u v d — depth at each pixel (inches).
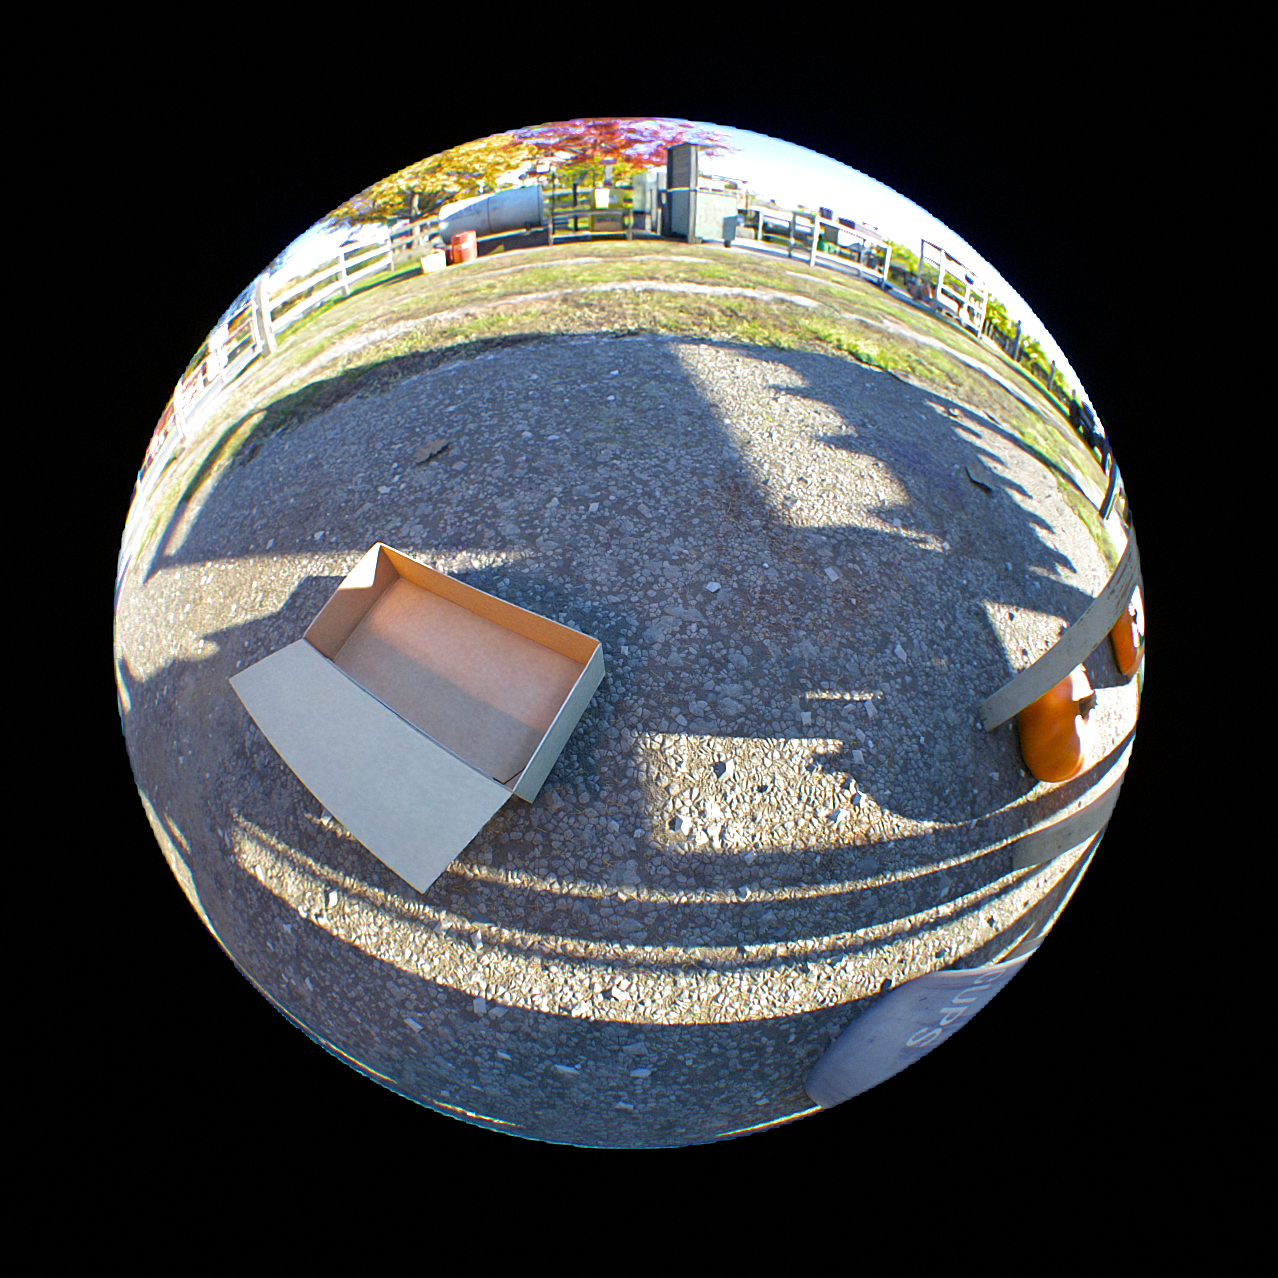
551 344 39.86
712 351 38.79
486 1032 10.25
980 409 42.36
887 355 45.86
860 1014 9.96
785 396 33.49
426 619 20.24
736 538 23.41
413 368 39.49
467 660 19.04
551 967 12.29
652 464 26.92
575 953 12.76
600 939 13.12
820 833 15.13
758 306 51.76
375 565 19.74
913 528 24.68
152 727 14.73
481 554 22.78
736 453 27.87
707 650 19.67
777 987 11.61
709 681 18.85
